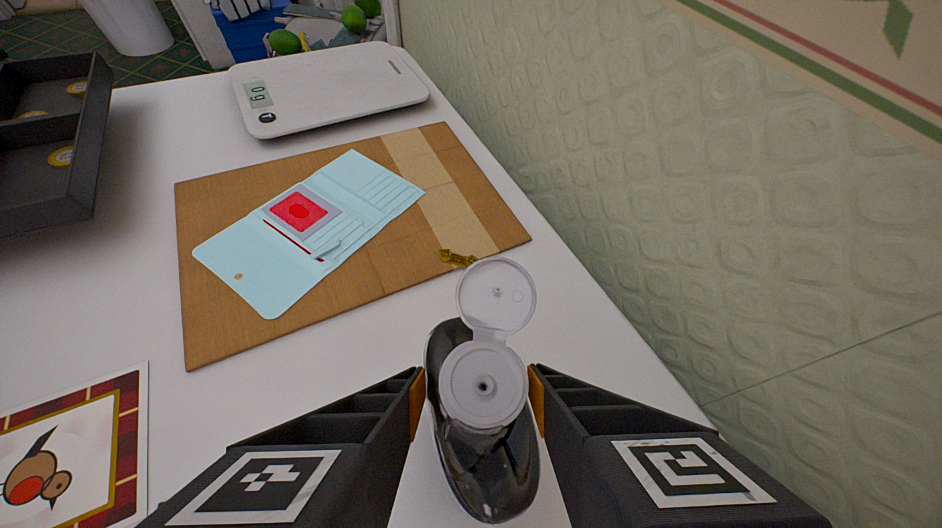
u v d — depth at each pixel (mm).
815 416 233
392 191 361
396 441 85
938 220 154
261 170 366
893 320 180
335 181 361
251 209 335
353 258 313
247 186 351
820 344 215
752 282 239
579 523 69
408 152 402
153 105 418
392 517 213
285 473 56
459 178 384
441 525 213
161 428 229
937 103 143
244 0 1313
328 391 251
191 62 1796
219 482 54
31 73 361
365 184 363
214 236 311
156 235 314
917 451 190
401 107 458
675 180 264
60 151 311
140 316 270
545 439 103
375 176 371
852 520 235
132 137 384
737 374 276
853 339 199
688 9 213
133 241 308
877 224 172
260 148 391
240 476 55
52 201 256
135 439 223
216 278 290
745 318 253
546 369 123
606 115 300
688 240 272
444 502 219
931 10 136
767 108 196
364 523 60
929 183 152
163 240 311
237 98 411
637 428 82
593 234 373
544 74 350
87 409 230
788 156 195
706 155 236
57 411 228
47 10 1981
